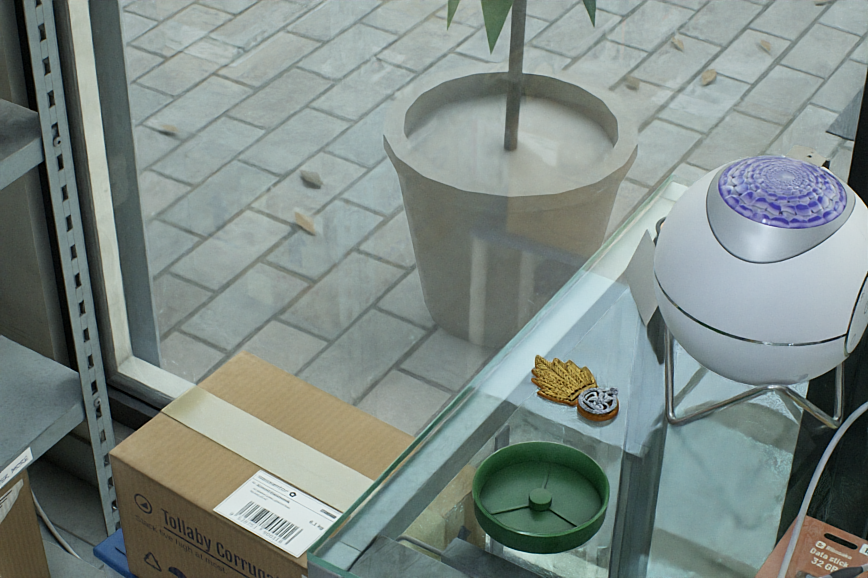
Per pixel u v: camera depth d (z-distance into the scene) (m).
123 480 1.543
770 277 0.983
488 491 1.040
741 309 0.993
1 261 2.213
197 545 1.520
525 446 1.055
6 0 1.934
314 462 1.523
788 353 1.003
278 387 1.608
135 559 1.612
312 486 1.498
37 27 1.545
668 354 1.099
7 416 1.803
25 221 2.130
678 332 1.040
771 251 0.984
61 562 2.099
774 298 0.985
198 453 1.531
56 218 1.674
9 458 1.750
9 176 1.592
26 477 1.941
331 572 1.001
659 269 1.042
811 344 1.000
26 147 1.599
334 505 1.479
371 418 1.574
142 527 1.568
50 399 1.827
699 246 1.006
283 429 1.560
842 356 1.025
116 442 2.295
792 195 0.998
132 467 1.518
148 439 1.546
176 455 1.529
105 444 1.892
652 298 1.176
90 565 2.097
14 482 1.922
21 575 1.995
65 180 1.665
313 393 1.601
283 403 1.589
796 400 1.044
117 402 2.285
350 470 1.515
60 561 2.101
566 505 1.031
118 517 1.969
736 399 1.048
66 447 2.364
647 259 1.195
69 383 1.849
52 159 1.635
